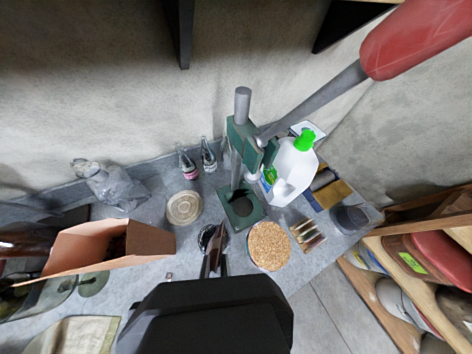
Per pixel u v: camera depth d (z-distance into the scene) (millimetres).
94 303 346
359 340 928
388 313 941
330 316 984
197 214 480
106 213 464
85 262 251
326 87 95
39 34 212
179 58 276
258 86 469
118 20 235
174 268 397
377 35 62
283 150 357
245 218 479
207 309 87
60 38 223
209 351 67
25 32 206
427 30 50
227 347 69
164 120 411
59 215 427
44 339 304
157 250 309
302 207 530
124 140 403
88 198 487
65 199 450
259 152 193
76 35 228
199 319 81
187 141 515
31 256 340
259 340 72
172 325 77
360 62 70
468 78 563
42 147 326
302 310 989
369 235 778
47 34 215
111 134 374
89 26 227
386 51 61
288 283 398
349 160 1105
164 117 404
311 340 911
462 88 581
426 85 658
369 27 488
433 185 751
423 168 761
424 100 678
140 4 233
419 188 803
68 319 325
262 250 295
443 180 714
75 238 241
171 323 78
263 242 304
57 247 213
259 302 93
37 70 237
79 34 229
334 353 888
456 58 570
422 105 689
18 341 305
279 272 411
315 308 1000
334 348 899
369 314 1005
